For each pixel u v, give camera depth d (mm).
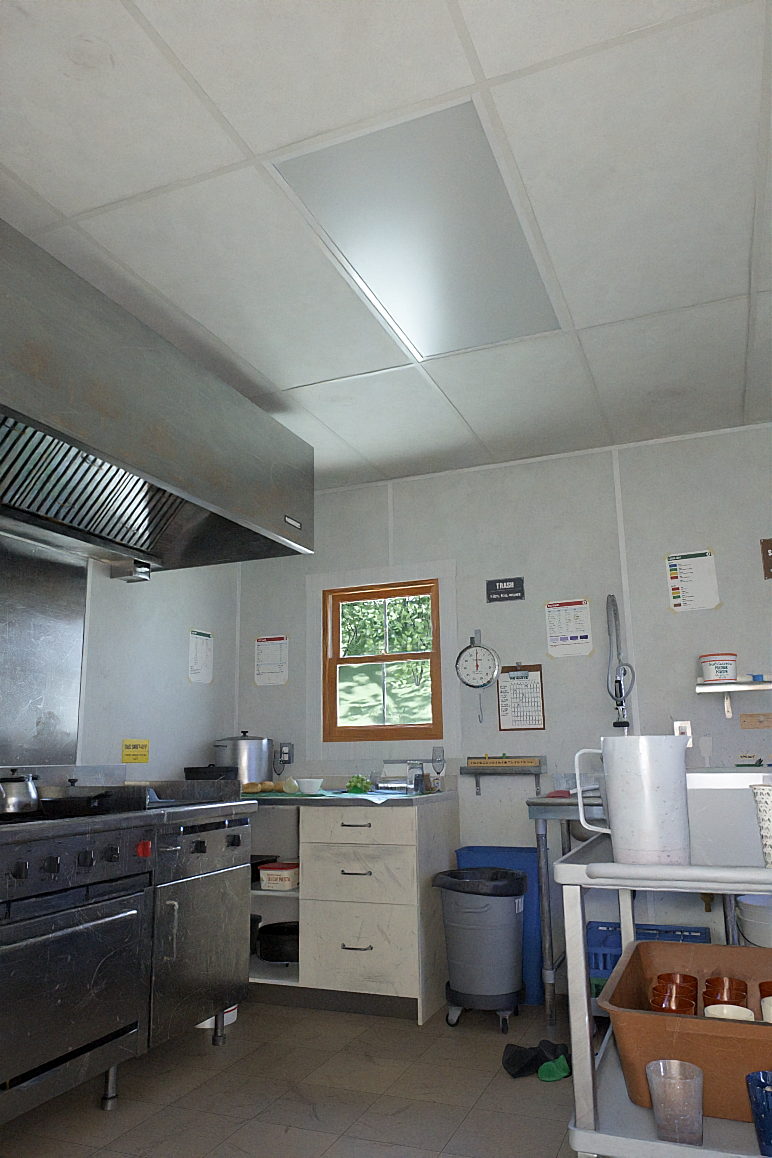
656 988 1708
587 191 2236
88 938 2429
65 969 2336
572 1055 1190
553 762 3914
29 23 1697
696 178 2193
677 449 3967
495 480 4295
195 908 2918
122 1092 2691
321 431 3852
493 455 4203
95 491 3366
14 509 3120
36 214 2289
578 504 4102
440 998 3535
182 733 4158
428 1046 3064
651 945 1740
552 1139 2310
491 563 4218
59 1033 2294
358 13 1688
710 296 2765
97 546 3493
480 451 4144
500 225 2380
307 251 2479
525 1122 2419
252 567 4769
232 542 3787
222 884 3084
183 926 2846
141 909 2655
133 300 2726
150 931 2695
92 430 2363
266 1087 2711
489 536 4250
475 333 2988
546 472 4197
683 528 3887
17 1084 2268
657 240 2456
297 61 1801
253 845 4399
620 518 4005
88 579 3625
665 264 2578
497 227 2389
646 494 3983
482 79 1854
